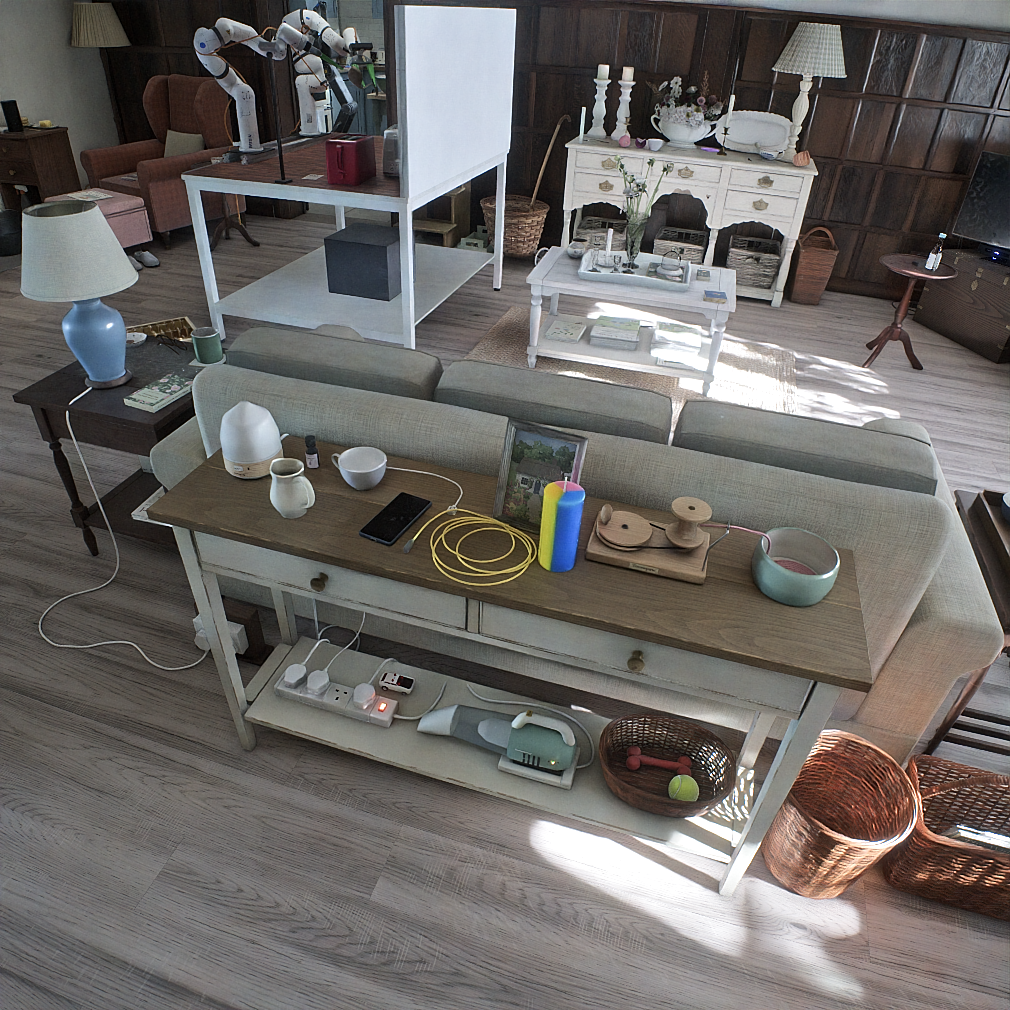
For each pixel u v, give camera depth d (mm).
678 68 4614
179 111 5391
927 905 1567
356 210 6334
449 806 1732
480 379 1621
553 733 1587
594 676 1821
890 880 1594
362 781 1776
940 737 1809
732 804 1588
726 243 5141
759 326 4444
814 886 1536
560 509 1177
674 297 3323
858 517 1353
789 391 3675
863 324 4578
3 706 1894
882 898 1579
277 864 1592
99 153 5151
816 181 4748
